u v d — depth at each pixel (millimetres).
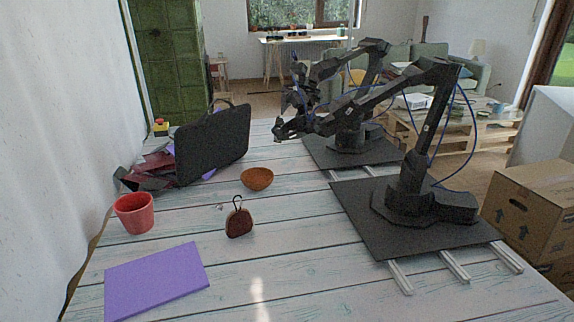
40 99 735
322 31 5542
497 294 724
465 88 3865
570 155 1849
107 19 1211
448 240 847
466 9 4567
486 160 2923
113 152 1140
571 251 1403
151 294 731
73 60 897
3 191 572
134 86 1474
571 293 1284
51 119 767
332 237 904
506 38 3980
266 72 5397
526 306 696
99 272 806
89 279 787
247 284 763
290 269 802
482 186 2538
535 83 3843
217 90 5264
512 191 1420
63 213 766
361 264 812
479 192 2464
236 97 4882
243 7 5126
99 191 997
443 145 3224
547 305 697
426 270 791
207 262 829
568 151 1843
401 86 788
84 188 883
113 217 1007
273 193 1110
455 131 2922
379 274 783
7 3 652
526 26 3704
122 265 812
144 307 701
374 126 1434
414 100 2930
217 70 4654
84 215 885
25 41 696
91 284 773
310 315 687
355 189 1075
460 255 833
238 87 5409
